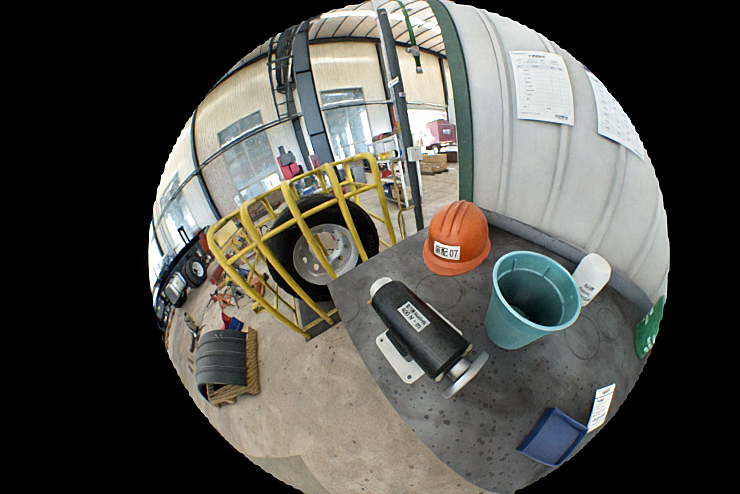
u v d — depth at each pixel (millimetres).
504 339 228
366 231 1305
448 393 138
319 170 929
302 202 884
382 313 242
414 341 191
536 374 192
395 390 231
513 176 514
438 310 361
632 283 163
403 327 208
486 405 180
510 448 98
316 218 989
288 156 4012
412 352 189
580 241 387
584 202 319
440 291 404
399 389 232
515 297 308
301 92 2347
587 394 101
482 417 164
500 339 239
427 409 196
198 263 2374
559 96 174
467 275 429
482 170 616
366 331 341
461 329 312
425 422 177
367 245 1382
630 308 155
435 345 176
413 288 426
